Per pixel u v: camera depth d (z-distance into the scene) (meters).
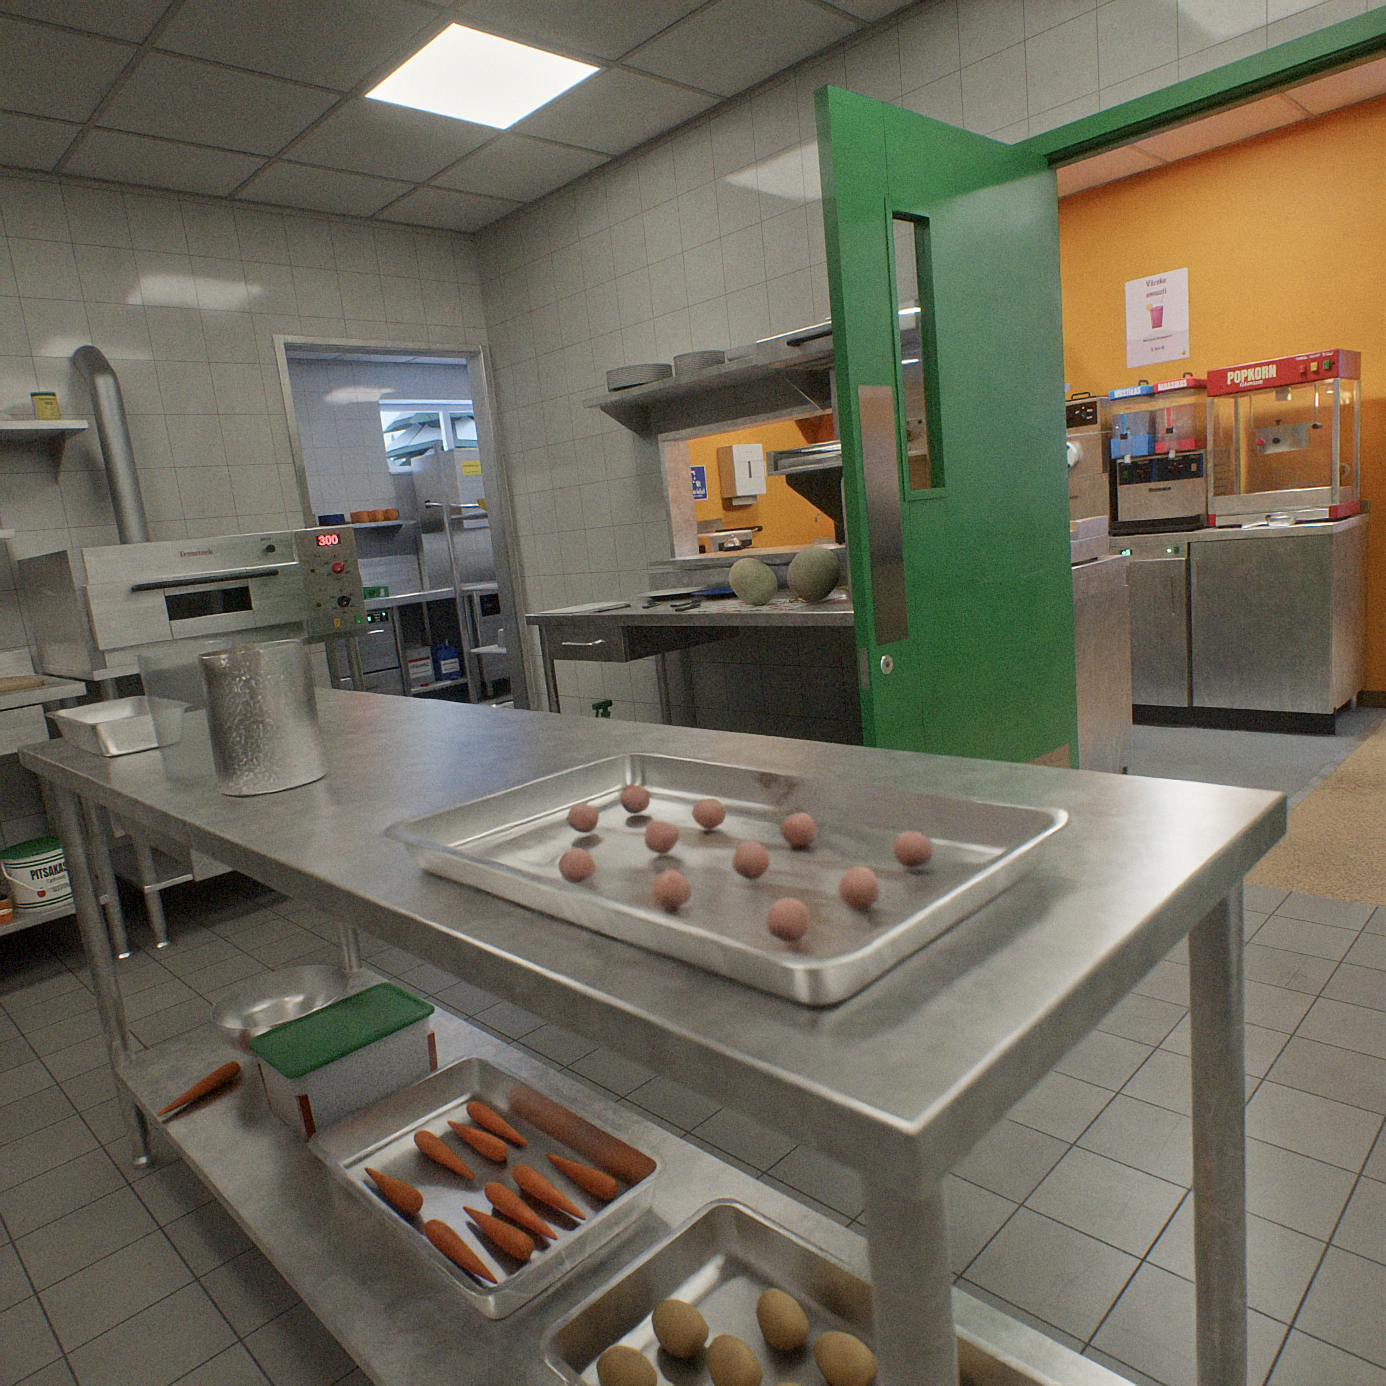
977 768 1.039
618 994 0.622
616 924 0.687
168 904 3.619
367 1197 1.399
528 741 1.421
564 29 2.853
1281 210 4.440
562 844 0.931
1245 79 2.370
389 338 4.384
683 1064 0.573
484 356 4.715
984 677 2.657
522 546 4.866
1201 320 4.754
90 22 2.559
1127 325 4.992
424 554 7.721
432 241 4.507
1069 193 5.029
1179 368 4.864
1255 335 4.607
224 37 2.700
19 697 2.873
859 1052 0.527
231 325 3.914
